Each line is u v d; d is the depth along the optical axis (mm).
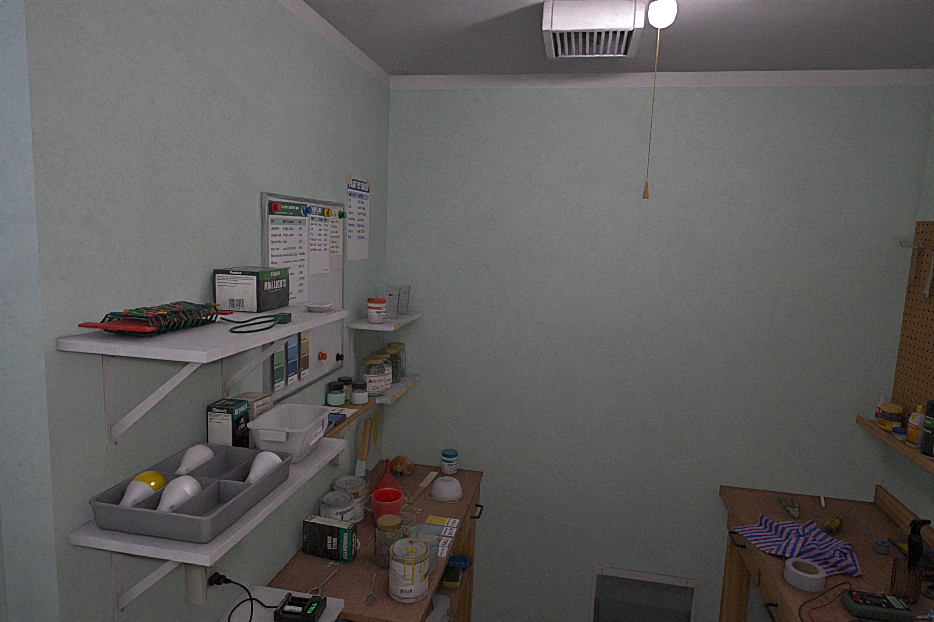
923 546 1750
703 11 1570
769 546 1821
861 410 2156
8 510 943
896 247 2068
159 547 921
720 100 2119
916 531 1701
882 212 2063
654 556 2372
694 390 2262
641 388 2300
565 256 2294
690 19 1630
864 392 2146
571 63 2083
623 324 2283
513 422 2417
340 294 1962
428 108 2326
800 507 2114
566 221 2277
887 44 1765
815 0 1472
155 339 934
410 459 2527
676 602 2343
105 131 978
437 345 2440
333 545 1739
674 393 2278
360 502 1983
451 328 2419
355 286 2122
